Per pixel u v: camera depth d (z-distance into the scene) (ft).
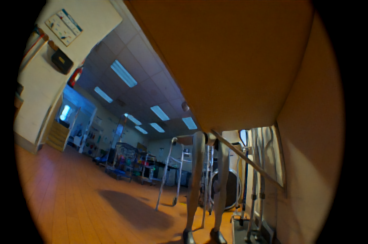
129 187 5.578
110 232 1.154
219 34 0.662
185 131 20.570
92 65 9.144
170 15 0.605
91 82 11.753
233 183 4.355
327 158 0.266
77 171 3.343
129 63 9.081
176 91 11.747
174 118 17.022
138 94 13.175
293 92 0.751
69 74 2.852
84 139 14.034
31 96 1.291
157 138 27.437
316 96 0.389
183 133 21.529
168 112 15.803
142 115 17.998
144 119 19.210
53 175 1.494
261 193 1.509
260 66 0.759
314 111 0.434
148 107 15.479
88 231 0.865
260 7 0.387
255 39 0.588
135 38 6.895
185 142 4.916
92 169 5.724
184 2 0.515
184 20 0.627
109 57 8.403
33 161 1.069
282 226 0.736
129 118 20.007
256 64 0.760
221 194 2.050
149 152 10.249
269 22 0.434
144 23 0.662
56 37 1.891
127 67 9.518
